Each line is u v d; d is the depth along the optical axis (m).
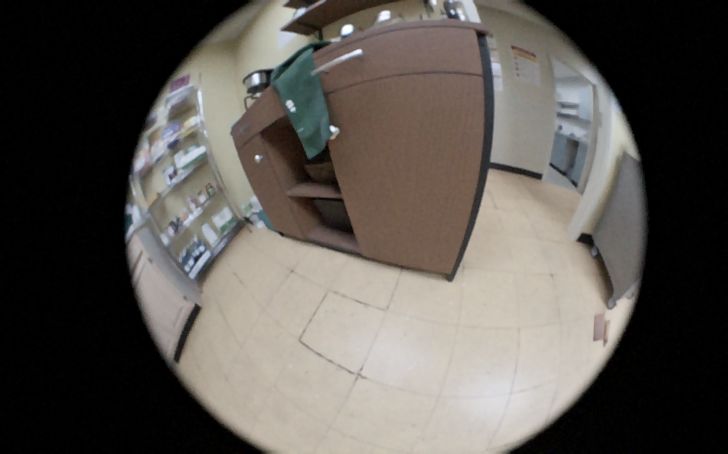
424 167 0.336
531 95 0.773
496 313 0.459
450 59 0.153
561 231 0.671
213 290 0.594
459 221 0.394
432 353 0.402
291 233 0.854
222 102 0.557
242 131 0.416
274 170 0.559
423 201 0.397
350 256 0.830
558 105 1.125
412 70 0.195
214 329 0.354
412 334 0.476
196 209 0.567
